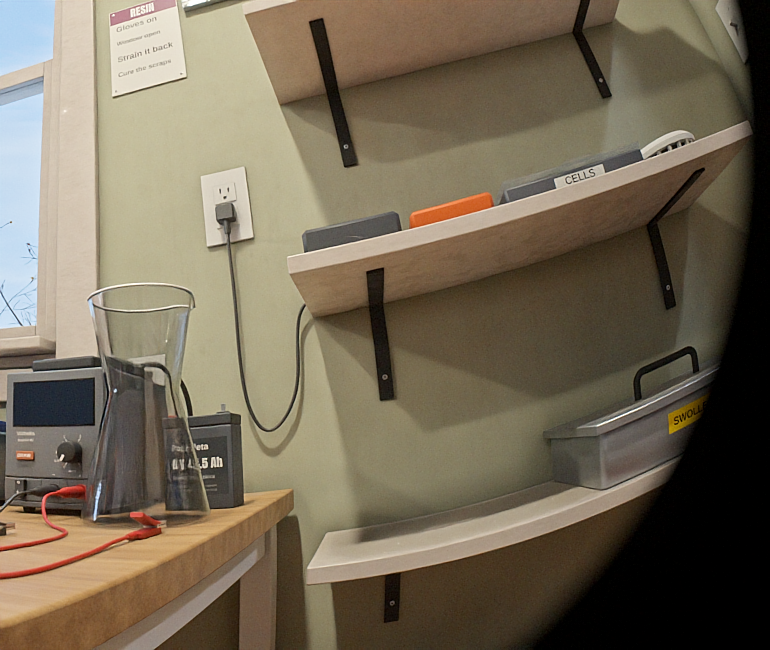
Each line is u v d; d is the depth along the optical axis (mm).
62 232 979
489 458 546
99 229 969
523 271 630
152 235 922
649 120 590
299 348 742
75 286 923
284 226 830
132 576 218
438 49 780
